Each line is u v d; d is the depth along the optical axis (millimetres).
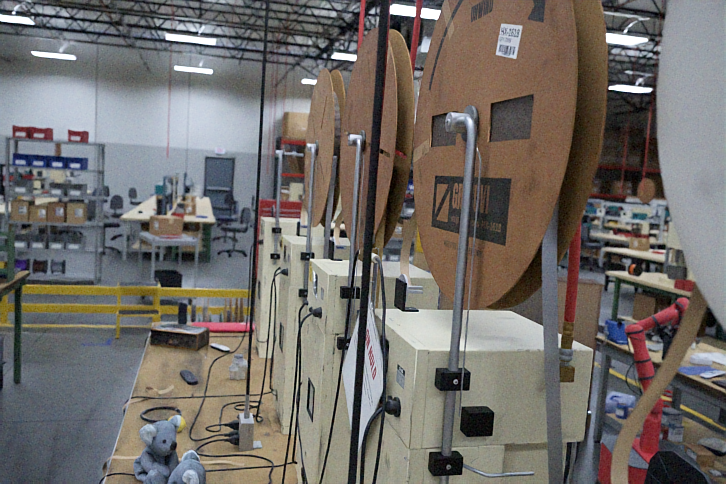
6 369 5374
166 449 2052
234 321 5510
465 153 1085
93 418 4477
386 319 1231
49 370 5421
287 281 2518
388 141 1538
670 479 2248
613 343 4441
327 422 1787
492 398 1069
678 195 598
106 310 7062
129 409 2677
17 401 4694
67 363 5637
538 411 1092
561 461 888
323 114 2391
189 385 3019
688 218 584
